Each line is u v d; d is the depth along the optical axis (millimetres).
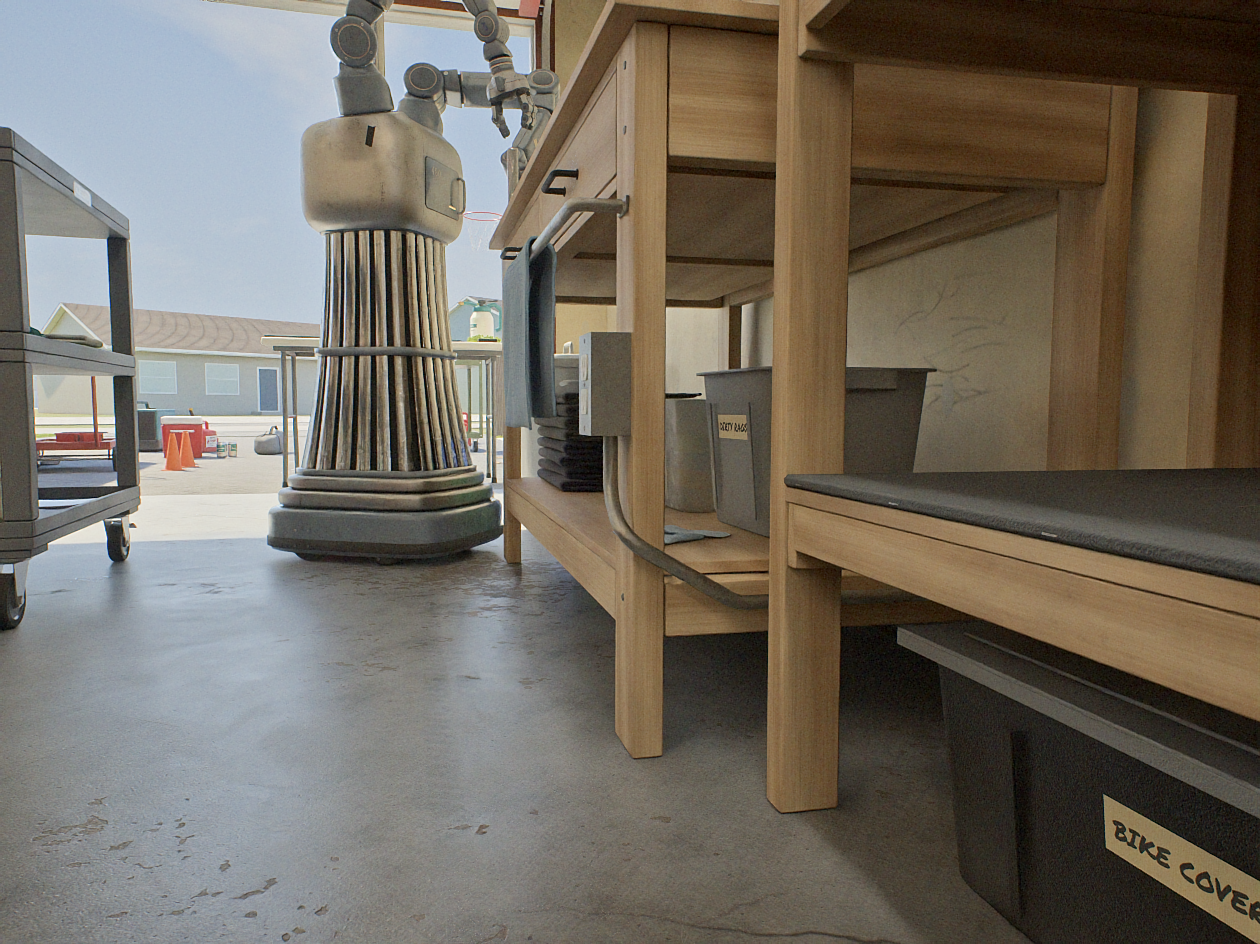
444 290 2519
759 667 1414
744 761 1039
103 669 1403
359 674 1371
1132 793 577
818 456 886
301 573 2200
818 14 805
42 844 850
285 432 4550
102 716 1192
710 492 1644
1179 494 681
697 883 774
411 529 2256
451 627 1663
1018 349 1402
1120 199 1139
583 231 1333
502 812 907
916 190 1200
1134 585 461
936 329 1615
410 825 879
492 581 2103
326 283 2390
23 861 819
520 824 881
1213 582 417
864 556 730
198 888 769
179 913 733
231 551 2533
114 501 2157
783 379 879
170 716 1190
